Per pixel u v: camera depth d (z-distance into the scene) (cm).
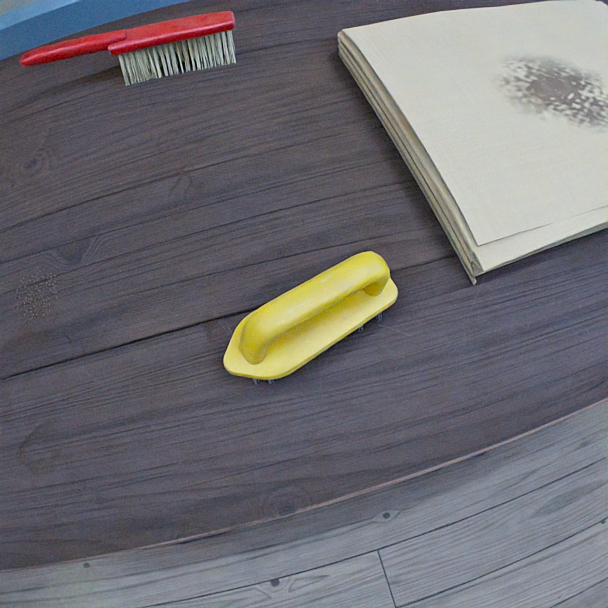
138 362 44.2
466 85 51.3
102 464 40.5
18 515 38.4
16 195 51.9
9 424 41.7
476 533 115.4
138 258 48.4
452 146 47.2
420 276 47.5
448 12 58.1
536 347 44.6
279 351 40.9
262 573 112.2
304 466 40.7
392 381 43.5
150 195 51.3
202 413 42.4
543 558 112.1
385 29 55.4
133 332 45.3
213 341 45.0
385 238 49.1
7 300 46.6
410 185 51.6
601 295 46.7
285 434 41.8
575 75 52.0
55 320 45.8
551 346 44.7
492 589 109.6
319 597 109.9
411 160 50.4
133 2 71.9
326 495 39.8
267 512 39.2
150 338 45.1
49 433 41.5
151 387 43.3
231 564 112.9
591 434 124.4
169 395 43.0
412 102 49.4
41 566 36.8
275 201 50.8
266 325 36.9
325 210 50.4
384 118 52.9
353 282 38.1
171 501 39.5
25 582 108.6
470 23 56.5
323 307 37.8
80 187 52.0
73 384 43.3
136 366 44.0
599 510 116.2
